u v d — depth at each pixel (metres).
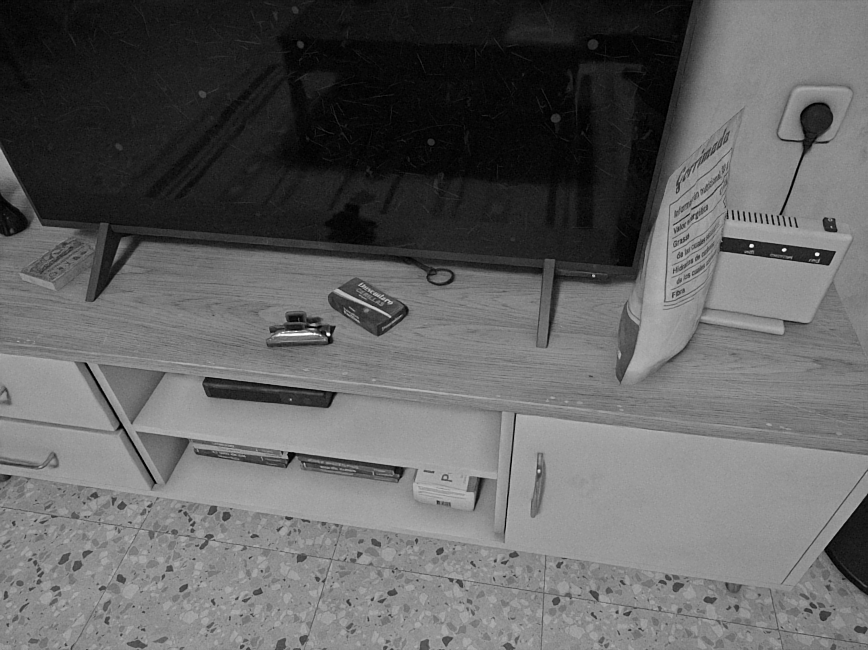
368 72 0.778
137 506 1.299
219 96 0.835
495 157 0.825
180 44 0.796
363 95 0.799
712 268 0.784
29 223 1.179
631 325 0.799
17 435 1.128
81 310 0.990
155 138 0.897
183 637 1.105
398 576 1.174
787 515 0.894
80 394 1.002
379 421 1.060
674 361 0.873
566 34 0.708
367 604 1.138
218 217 0.974
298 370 0.881
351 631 1.104
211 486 1.190
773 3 0.850
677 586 1.145
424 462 0.997
